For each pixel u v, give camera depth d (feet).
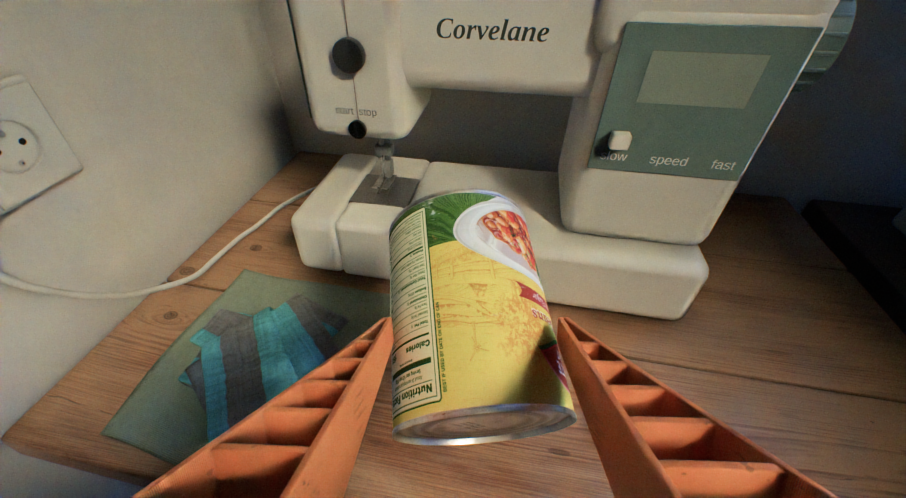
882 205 1.805
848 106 1.595
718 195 1.037
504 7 0.915
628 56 0.878
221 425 1.008
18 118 0.974
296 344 1.189
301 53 1.076
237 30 1.720
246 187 1.920
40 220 1.082
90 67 1.155
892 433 1.004
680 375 1.136
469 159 2.101
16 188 0.989
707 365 1.160
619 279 1.178
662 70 0.880
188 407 1.073
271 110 2.034
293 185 1.979
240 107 1.803
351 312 1.327
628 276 1.164
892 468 0.940
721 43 0.828
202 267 1.477
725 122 0.920
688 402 0.321
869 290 1.494
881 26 1.422
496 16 0.929
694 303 1.347
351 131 1.183
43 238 1.094
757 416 1.041
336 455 0.322
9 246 1.021
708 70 0.861
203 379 1.096
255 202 1.860
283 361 1.111
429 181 1.486
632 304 1.229
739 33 0.811
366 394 0.415
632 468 0.286
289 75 2.018
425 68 1.039
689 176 1.018
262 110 1.962
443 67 1.027
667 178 1.037
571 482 0.924
